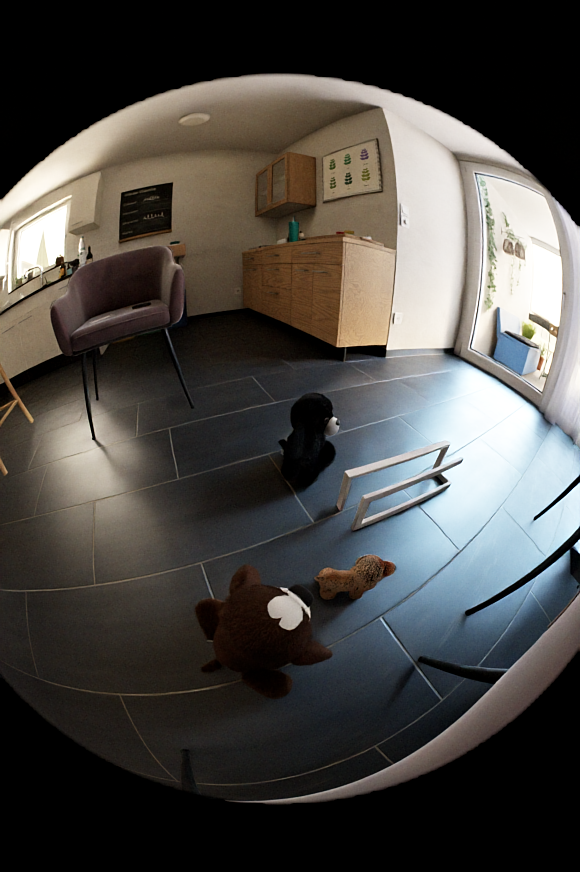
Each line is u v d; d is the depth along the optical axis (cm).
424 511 67.7
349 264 121.1
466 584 46.6
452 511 66.5
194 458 86.4
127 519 64.4
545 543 47.5
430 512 67.2
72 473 77.1
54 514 61.0
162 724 20.6
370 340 158.7
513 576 43.4
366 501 56.9
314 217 177.9
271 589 30.8
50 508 62.5
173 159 130.0
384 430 100.2
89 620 37.7
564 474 71.8
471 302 164.8
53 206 93.6
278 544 61.5
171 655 36.4
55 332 61.5
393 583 51.0
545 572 39.0
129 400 120.6
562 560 38.4
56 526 57.5
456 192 96.9
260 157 164.2
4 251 76.5
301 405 69.7
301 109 57.1
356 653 38.2
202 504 71.0
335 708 27.6
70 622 35.1
